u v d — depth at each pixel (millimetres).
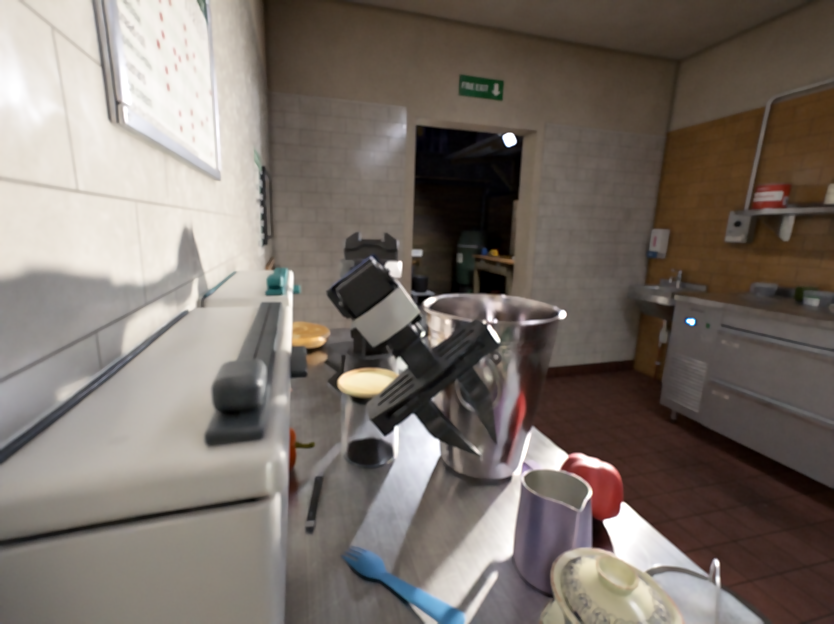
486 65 2782
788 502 1918
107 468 181
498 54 2791
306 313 2763
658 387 3278
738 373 2189
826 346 1857
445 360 378
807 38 2449
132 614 189
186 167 536
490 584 422
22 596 175
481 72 2782
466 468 592
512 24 2686
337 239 2725
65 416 228
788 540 1683
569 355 3459
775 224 2498
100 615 185
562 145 3058
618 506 493
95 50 300
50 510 171
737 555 1589
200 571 195
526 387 545
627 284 3489
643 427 2592
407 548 466
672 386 2594
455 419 578
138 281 363
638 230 3411
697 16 2572
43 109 235
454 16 2605
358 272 359
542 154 3029
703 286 3023
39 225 227
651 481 2029
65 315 249
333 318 2822
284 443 211
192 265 555
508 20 2637
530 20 2631
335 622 378
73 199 261
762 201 2411
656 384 3342
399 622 379
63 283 248
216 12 796
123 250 333
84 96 281
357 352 932
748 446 2156
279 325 445
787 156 2526
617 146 3195
